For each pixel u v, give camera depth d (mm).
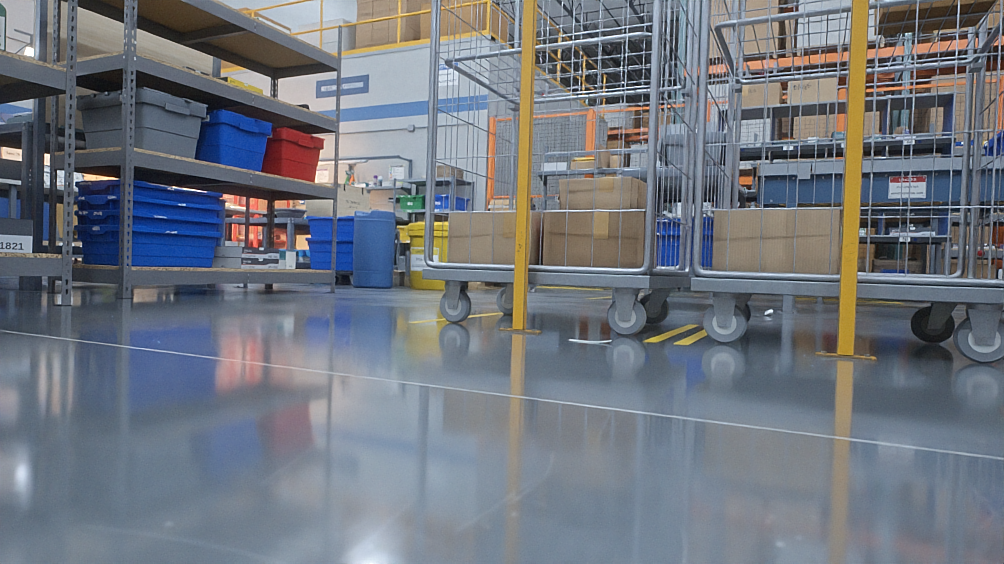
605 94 2687
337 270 5937
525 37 2071
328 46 11349
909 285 1662
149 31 3800
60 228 8945
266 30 3816
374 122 10355
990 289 1587
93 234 3314
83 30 3651
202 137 3686
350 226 5918
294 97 11092
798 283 1774
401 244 9935
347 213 7466
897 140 4979
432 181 2320
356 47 11073
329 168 10757
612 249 2100
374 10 10914
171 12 3656
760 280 1818
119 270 3093
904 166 3479
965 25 1854
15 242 2465
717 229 1961
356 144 10513
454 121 9709
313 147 4243
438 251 5525
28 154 3439
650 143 1952
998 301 1580
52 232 3328
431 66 2291
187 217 3484
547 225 2186
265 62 4519
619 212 2092
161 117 3285
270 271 3917
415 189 10015
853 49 1667
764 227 1898
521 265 2079
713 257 1967
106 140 3344
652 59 1951
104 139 3350
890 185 3509
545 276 2101
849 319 1672
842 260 1679
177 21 3792
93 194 3316
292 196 4609
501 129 9397
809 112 5526
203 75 3441
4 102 2783
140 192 3261
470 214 2231
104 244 3285
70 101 2537
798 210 1853
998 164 3300
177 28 3908
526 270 2082
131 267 3119
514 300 2090
